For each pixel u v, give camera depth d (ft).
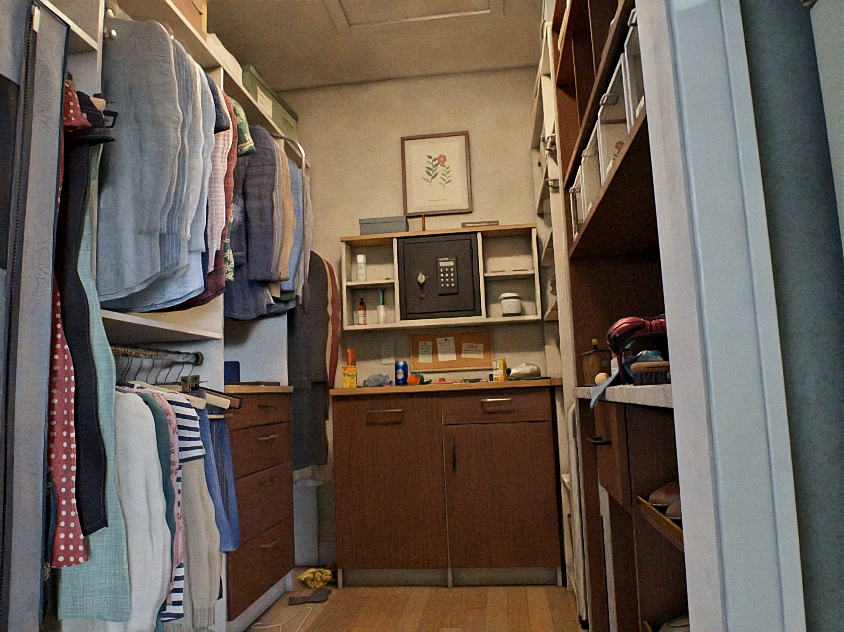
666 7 2.285
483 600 8.463
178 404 5.532
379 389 9.380
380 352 10.938
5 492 3.645
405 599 8.650
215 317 7.388
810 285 2.119
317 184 11.412
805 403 2.081
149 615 4.811
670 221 2.397
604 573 6.027
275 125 9.628
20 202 3.522
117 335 6.526
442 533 9.107
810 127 2.176
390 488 9.267
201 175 5.892
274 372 9.602
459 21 9.612
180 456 5.471
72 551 3.946
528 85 11.139
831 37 2.005
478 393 9.270
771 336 2.061
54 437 4.053
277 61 10.635
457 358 10.737
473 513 9.085
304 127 11.564
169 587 5.220
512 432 9.144
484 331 10.721
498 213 10.953
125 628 4.839
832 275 2.114
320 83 11.471
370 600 8.666
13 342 3.454
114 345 5.707
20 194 3.851
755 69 2.221
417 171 11.176
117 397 5.058
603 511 6.003
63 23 3.921
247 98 8.617
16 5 3.532
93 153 4.789
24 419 3.510
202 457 5.458
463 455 9.192
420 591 8.976
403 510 9.210
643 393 3.289
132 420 4.978
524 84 11.150
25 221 3.572
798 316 2.113
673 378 2.480
